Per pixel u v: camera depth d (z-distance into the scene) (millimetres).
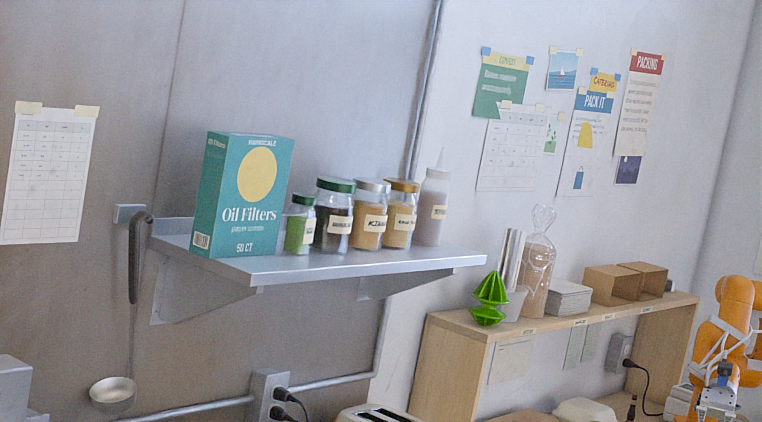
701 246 4077
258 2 2152
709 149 3937
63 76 1859
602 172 3373
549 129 3080
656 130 3585
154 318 2133
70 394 2022
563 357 3455
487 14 2741
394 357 2773
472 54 2731
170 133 2061
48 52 1827
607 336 3656
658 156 3639
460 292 2931
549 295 3051
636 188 3570
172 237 2097
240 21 2129
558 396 3489
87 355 2032
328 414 2613
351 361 2633
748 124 3976
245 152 1992
